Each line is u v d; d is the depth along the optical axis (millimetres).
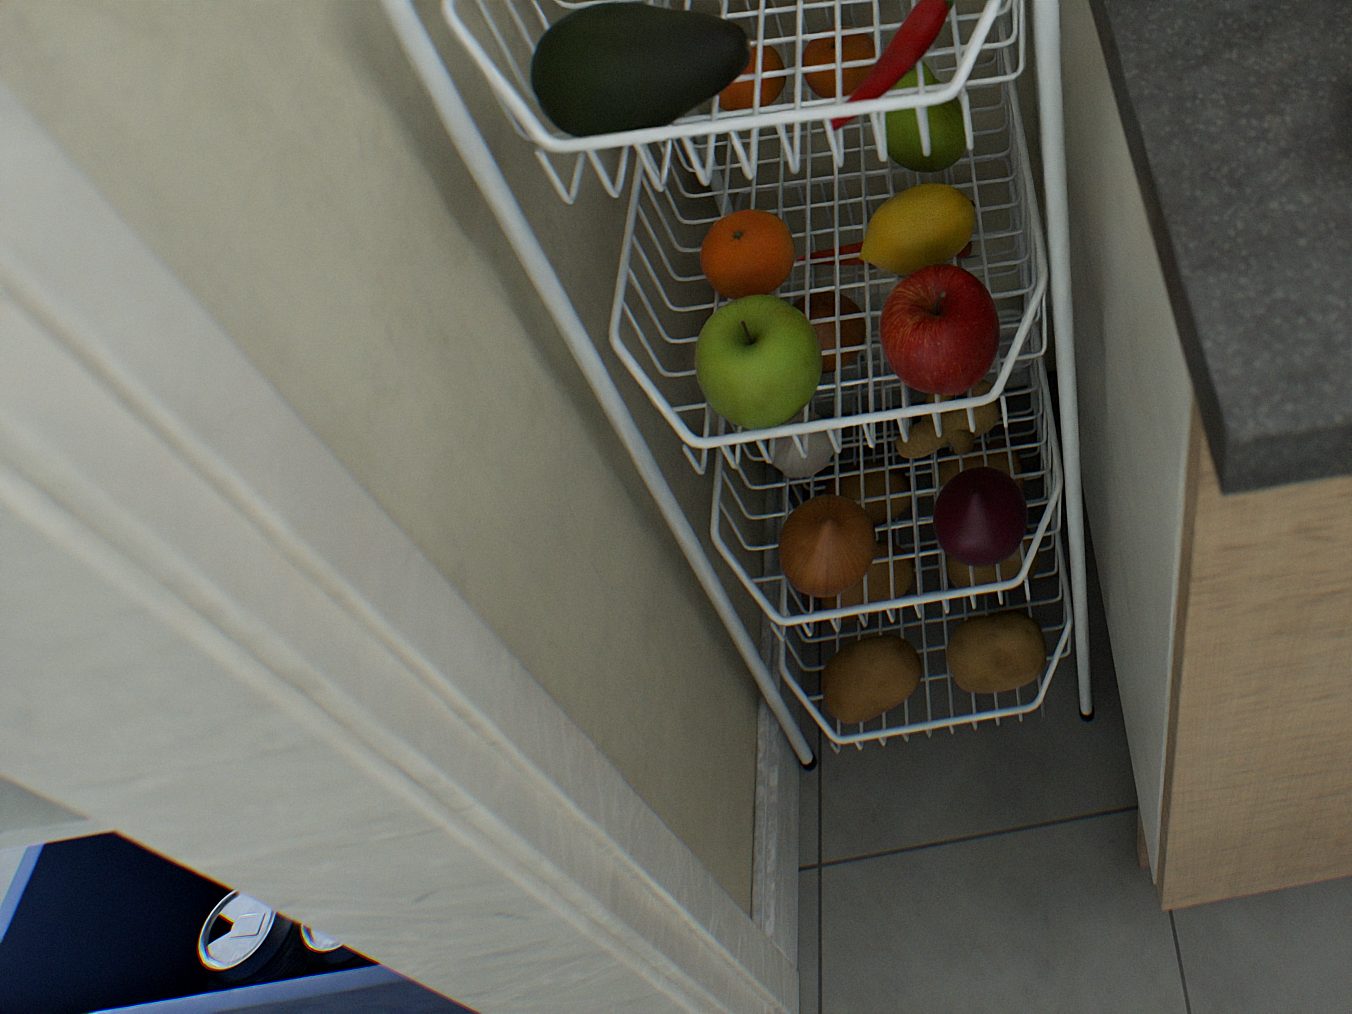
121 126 349
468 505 541
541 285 597
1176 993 978
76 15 337
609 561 717
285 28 442
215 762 410
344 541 407
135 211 351
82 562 316
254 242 407
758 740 1022
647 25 532
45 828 533
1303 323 391
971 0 1018
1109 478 823
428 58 493
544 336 659
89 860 905
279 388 410
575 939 615
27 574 316
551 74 524
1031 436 1359
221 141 396
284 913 523
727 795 910
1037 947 1004
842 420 677
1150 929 1011
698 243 1047
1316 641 571
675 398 909
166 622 344
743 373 683
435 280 537
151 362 325
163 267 334
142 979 937
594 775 603
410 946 582
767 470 1211
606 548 715
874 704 1032
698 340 703
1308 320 392
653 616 787
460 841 497
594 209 774
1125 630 857
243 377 363
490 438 573
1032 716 1138
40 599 325
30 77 317
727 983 810
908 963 999
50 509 305
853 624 1209
